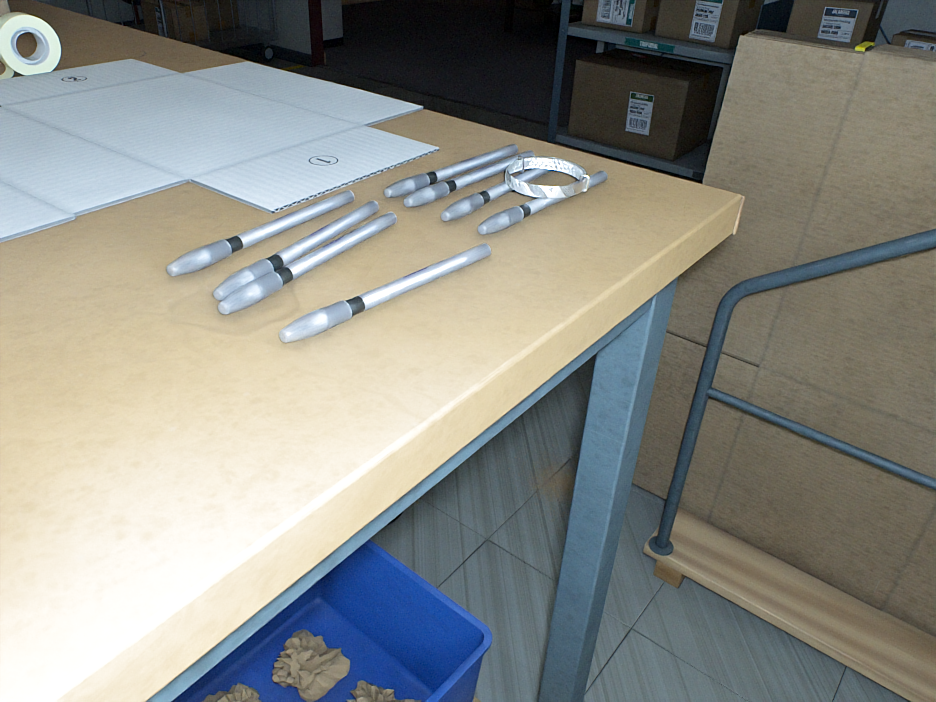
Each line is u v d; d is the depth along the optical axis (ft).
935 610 3.889
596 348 1.623
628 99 9.579
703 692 3.880
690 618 4.258
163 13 12.743
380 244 1.502
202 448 0.967
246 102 2.266
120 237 1.473
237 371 1.113
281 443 0.982
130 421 1.006
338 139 2.013
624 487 2.213
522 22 20.080
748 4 8.667
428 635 2.954
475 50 16.845
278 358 1.147
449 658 2.913
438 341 1.208
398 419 1.035
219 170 1.779
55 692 0.686
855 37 7.907
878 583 4.027
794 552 4.270
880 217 3.409
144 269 1.367
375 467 0.966
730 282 3.945
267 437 0.991
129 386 1.071
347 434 1.003
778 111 3.516
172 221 1.547
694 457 4.457
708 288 4.032
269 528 0.858
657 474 4.666
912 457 3.691
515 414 1.416
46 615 0.750
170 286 1.319
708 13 8.741
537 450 5.417
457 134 2.131
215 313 1.249
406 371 1.133
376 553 2.993
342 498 0.932
